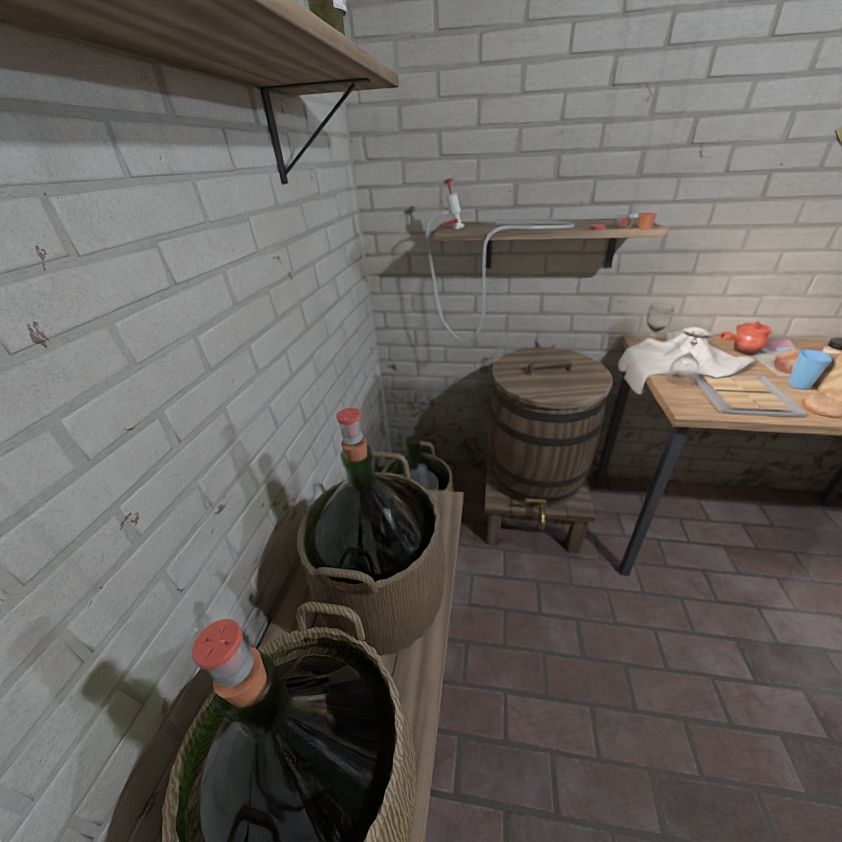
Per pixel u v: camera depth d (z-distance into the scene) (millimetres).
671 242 1276
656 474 1175
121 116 509
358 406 1479
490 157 1224
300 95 953
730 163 1140
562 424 1189
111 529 520
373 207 1356
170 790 464
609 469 1838
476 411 1769
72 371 462
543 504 1329
